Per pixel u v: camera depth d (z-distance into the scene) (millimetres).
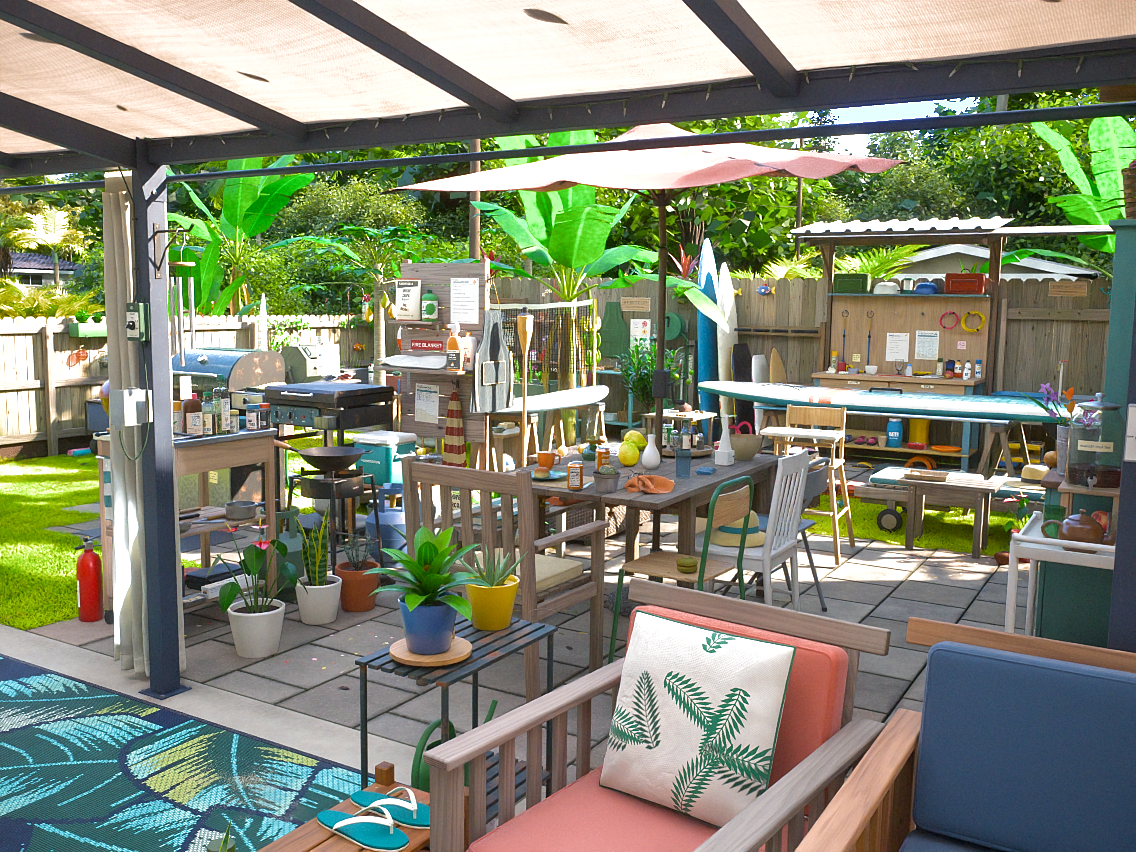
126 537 4051
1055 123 26807
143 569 3989
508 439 8180
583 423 9778
